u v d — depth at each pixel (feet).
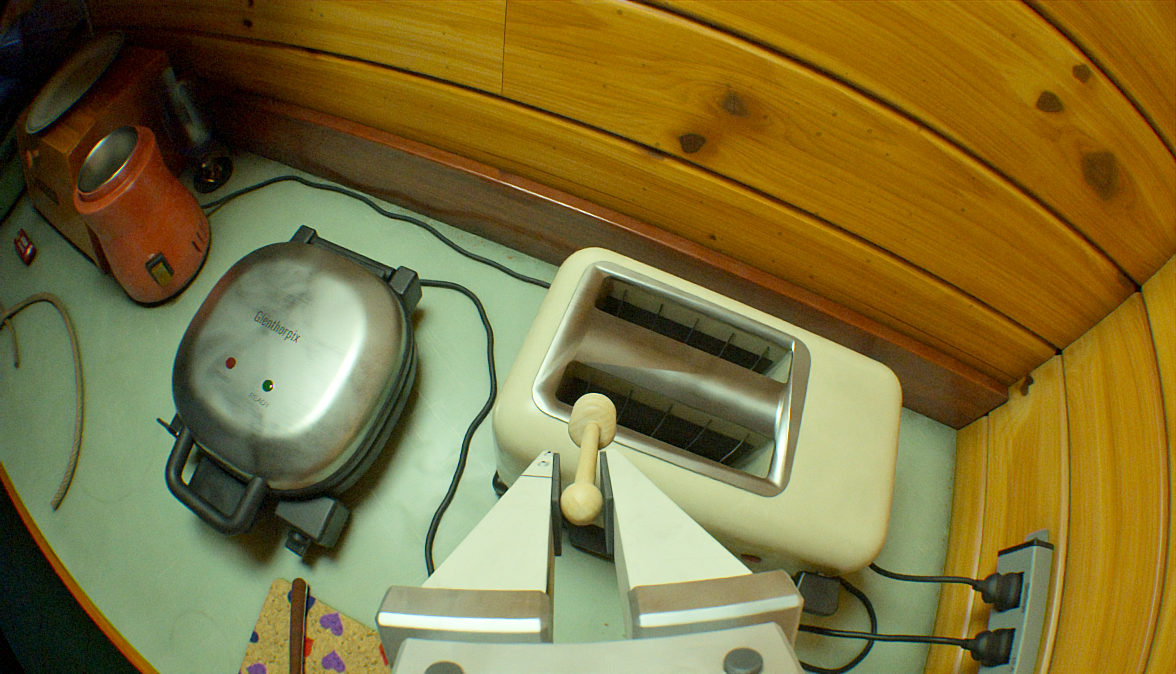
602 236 1.731
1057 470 1.236
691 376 1.128
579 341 1.125
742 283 1.681
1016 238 1.182
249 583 1.248
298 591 1.232
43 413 1.240
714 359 1.156
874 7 0.899
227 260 1.739
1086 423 1.168
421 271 1.856
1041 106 0.868
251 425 1.169
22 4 0.955
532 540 0.388
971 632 1.292
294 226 1.859
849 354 1.239
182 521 1.274
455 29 1.303
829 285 1.635
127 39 1.613
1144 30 0.527
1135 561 0.735
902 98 1.042
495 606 0.291
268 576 1.276
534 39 1.268
